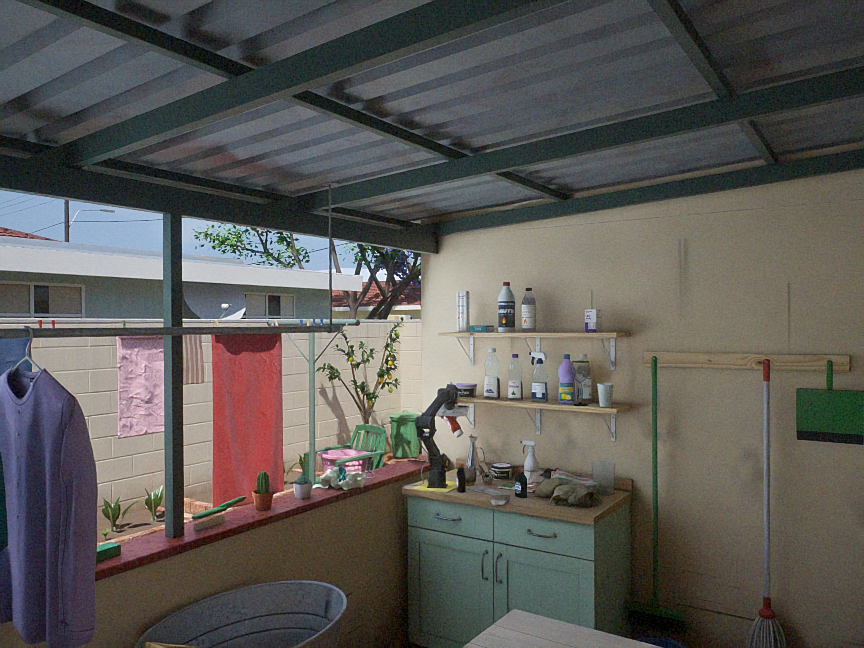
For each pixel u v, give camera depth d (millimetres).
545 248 3666
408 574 3539
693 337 3252
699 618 3247
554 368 3643
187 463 6576
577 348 3571
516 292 3763
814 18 1725
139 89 1996
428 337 4085
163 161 2650
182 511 2562
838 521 2930
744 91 2227
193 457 6634
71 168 2213
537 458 3701
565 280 3605
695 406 3249
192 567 2523
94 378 5800
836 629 2938
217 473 4704
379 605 3460
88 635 1549
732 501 3162
